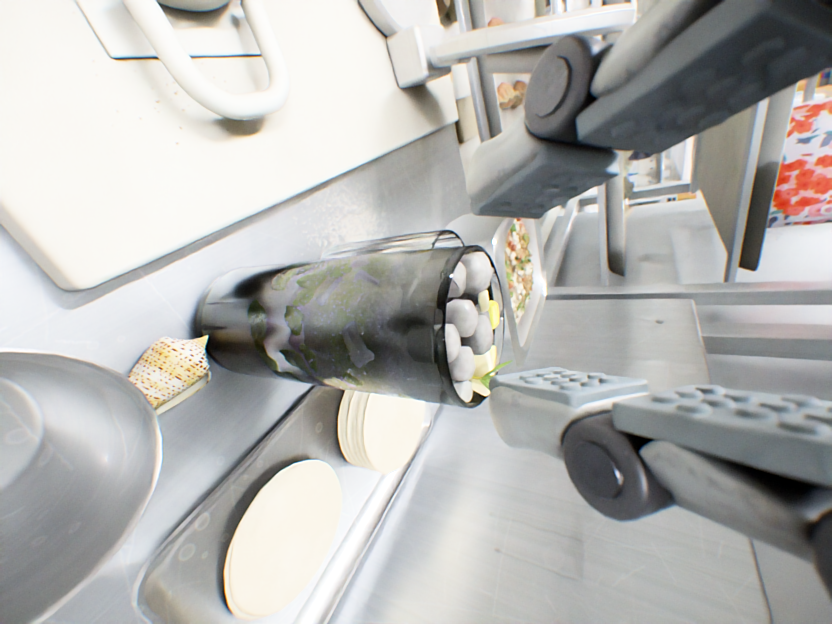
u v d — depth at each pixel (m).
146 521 0.177
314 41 0.239
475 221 0.413
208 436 0.201
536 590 0.267
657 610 0.241
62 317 0.150
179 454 0.188
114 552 0.106
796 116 0.501
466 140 0.832
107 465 0.124
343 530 0.290
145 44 0.156
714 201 0.640
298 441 0.250
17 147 0.126
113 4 0.147
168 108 0.165
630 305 0.518
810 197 0.523
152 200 0.159
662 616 0.238
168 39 0.148
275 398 0.238
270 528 0.224
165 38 0.147
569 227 0.836
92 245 0.142
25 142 0.128
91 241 0.142
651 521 0.284
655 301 0.510
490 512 0.323
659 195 0.894
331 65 0.253
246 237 0.220
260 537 0.218
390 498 0.324
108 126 0.147
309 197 0.262
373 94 0.293
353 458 0.286
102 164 0.145
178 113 0.168
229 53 0.187
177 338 0.187
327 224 0.278
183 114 0.170
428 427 0.385
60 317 0.150
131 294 0.170
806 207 0.530
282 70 0.193
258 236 0.227
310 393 0.242
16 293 0.140
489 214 0.074
